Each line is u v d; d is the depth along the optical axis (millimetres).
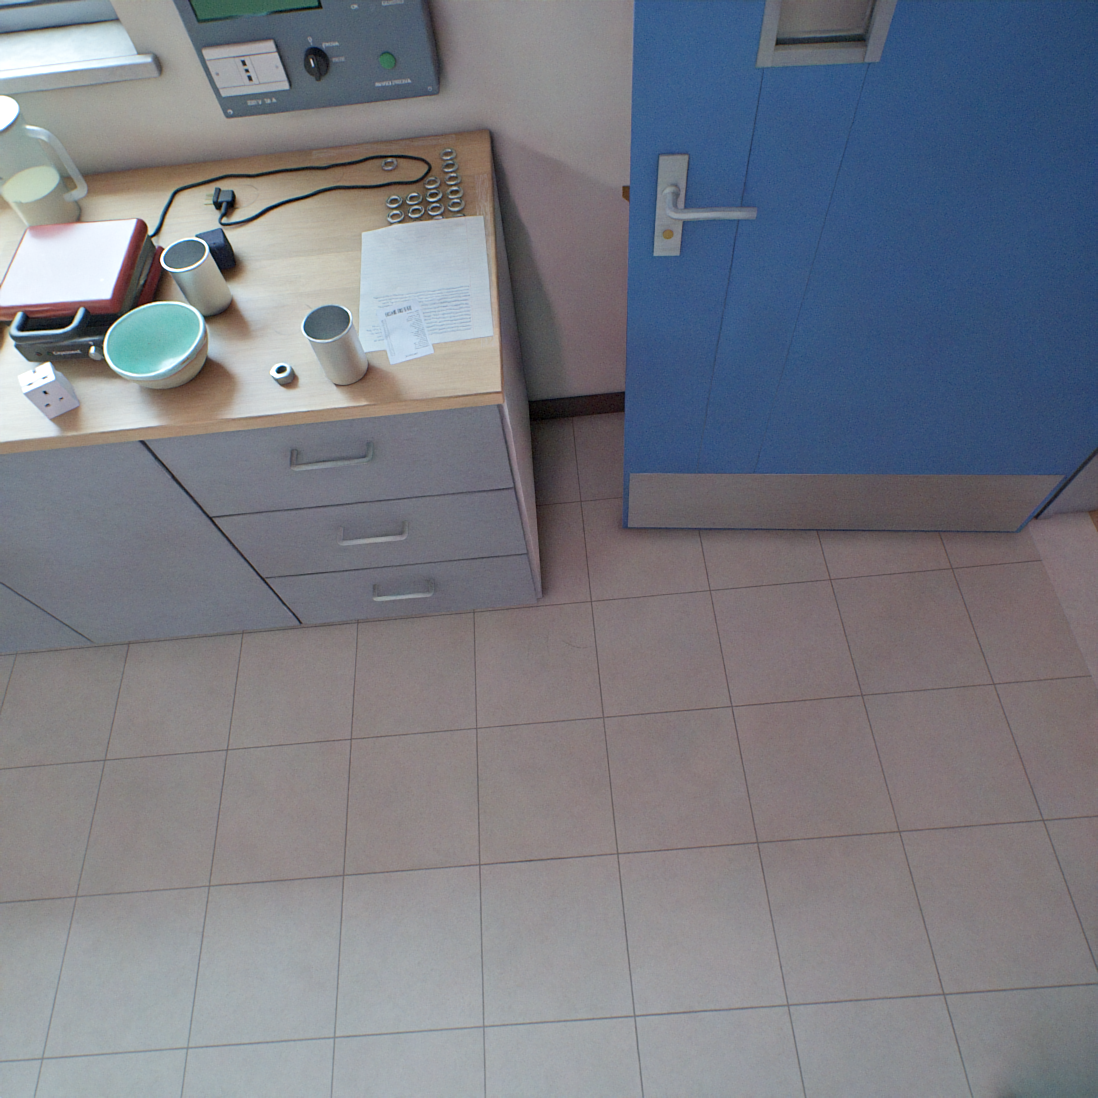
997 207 1174
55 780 1873
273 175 1484
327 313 1170
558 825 1732
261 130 1484
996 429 1627
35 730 1939
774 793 1729
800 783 1735
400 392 1199
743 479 1839
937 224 1206
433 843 1735
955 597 1918
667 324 1422
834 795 1717
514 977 1596
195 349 1179
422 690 1910
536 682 1897
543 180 1614
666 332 1439
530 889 1674
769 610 1939
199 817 1803
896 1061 1479
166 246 1409
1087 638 1843
